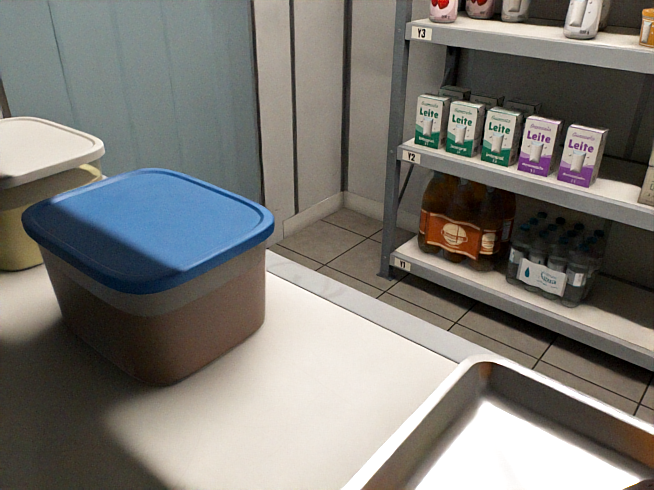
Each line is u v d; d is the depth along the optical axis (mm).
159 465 323
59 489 309
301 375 388
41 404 363
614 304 1887
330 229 2592
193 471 320
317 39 2268
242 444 336
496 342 1900
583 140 1609
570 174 1670
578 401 335
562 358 1832
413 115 2342
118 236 375
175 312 353
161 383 377
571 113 1937
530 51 1553
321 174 2576
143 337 356
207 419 353
